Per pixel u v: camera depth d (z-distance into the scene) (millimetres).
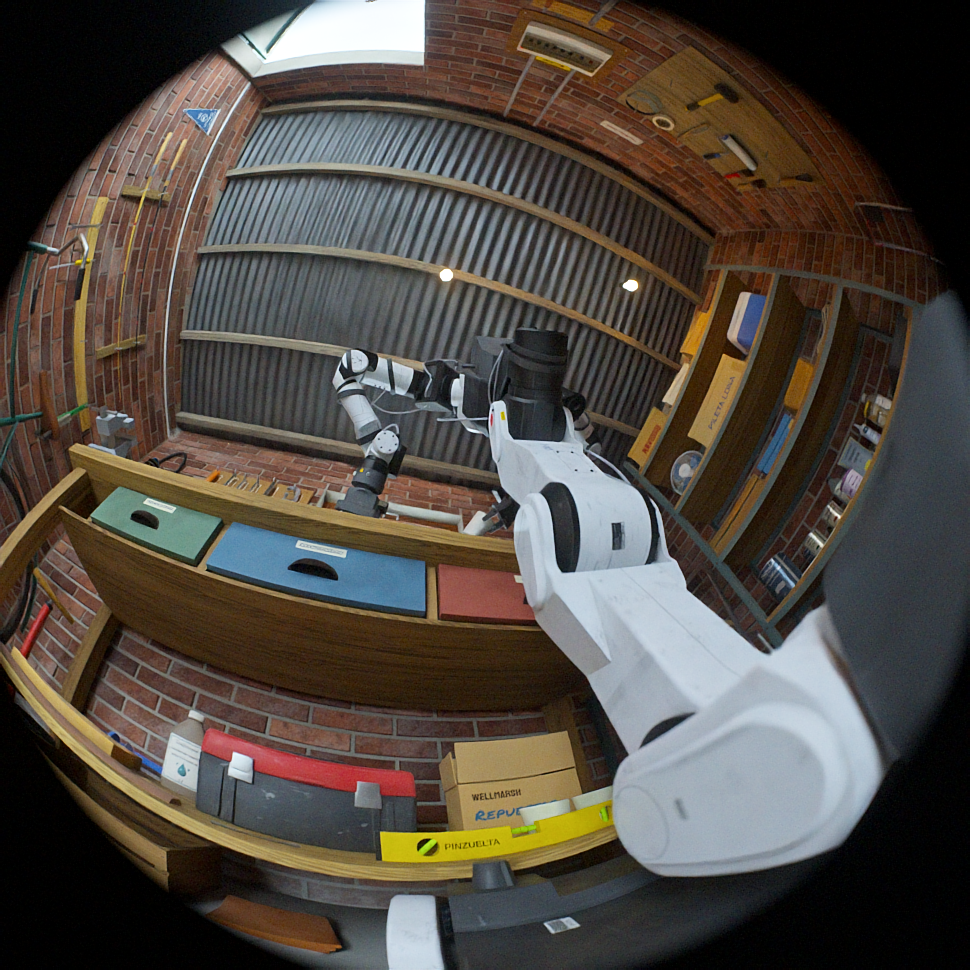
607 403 2112
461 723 847
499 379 736
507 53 434
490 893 125
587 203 1454
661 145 859
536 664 714
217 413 1678
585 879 143
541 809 342
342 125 944
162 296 976
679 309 1838
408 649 609
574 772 486
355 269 1494
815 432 880
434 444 2053
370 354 846
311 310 1541
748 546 1175
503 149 1221
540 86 675
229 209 1058
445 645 613
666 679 184
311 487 1654
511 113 1001
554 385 628
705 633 218
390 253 1477
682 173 1027
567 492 381
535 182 1359
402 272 1548
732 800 57
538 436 663
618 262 1655
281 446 1865
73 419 575
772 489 1000
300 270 1408
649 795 107
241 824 186
